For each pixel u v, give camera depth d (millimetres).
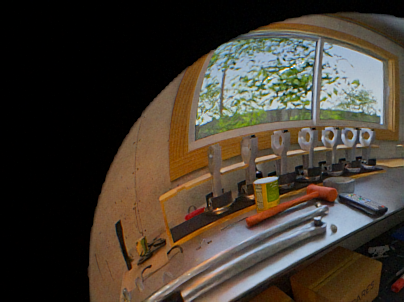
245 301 1206
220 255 409
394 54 1038
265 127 887
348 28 569
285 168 748
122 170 281
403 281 1414
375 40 799
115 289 435
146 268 357
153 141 379
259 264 412
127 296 271
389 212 633
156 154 439
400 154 1840
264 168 955
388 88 1296
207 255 439
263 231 489
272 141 696
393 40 879
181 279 343
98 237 254
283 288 1425
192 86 337
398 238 1971
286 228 529
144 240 398
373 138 999
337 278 1123
